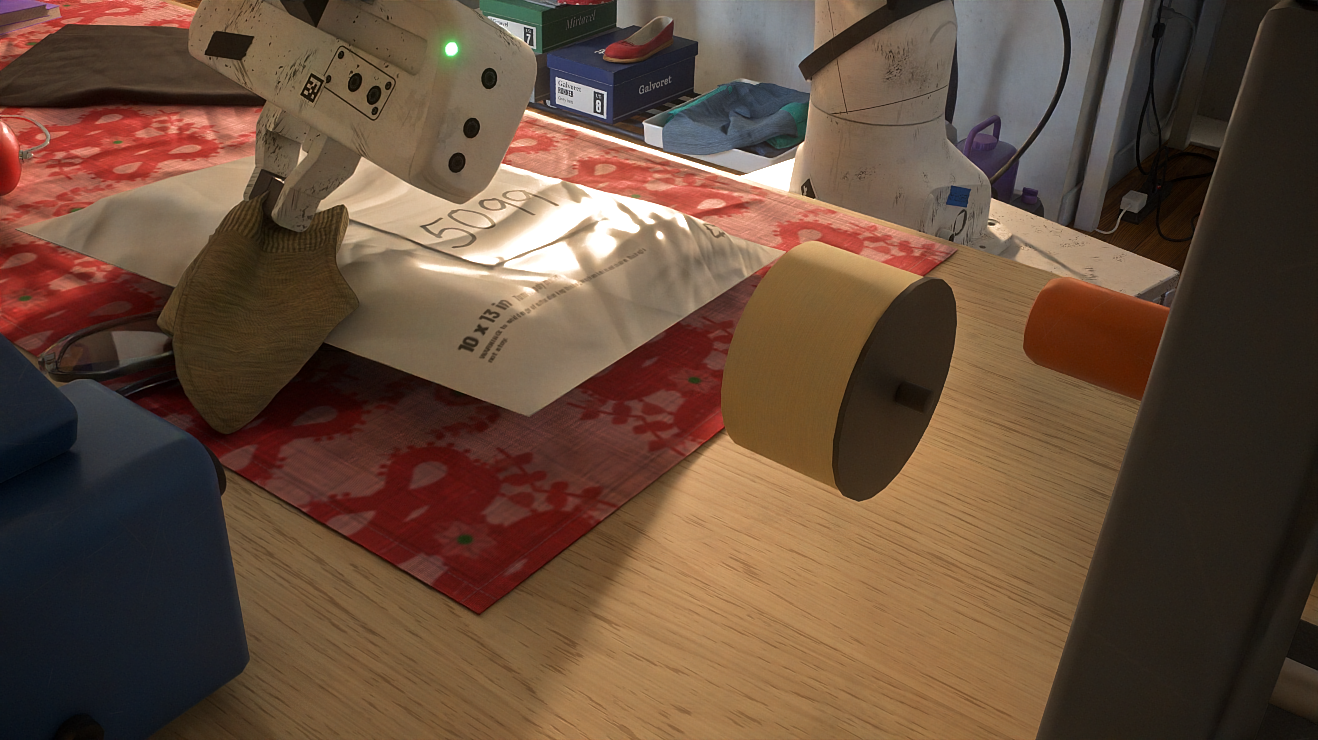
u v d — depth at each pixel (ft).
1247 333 0.321
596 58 9.518
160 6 3.586
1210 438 0.333
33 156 2.441
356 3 1.788
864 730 1.368
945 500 1.729
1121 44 8.833
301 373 1.940
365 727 1.346
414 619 1.490
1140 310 0.934
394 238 1.987
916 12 3.156
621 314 1.931
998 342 2.111
